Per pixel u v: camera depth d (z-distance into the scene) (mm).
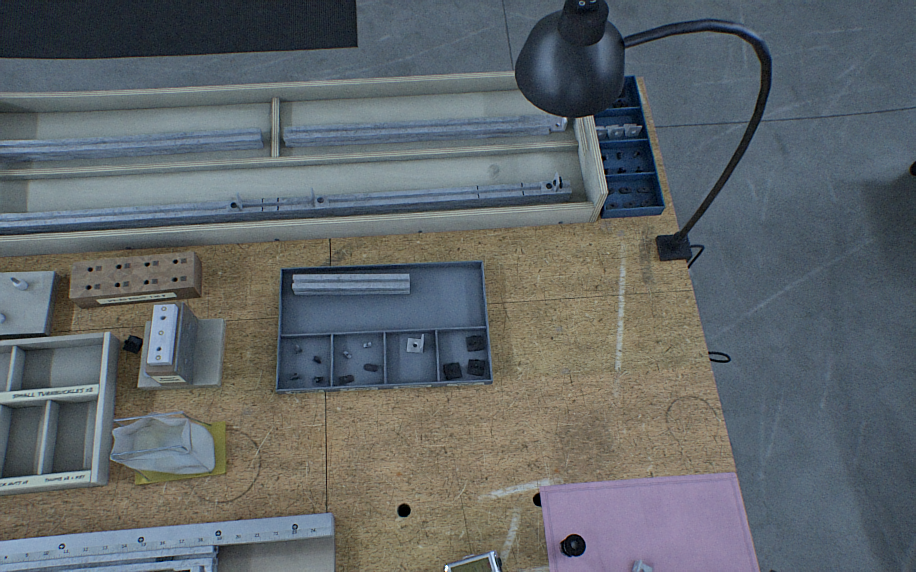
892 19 2493
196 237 1086
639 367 1044
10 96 1158
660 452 995
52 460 972
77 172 1132
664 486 976
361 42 2440
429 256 1110
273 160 1146
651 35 671
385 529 950
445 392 1025
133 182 1140
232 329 1058
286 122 1190
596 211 1105
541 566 935
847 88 2388
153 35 2432
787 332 2046
